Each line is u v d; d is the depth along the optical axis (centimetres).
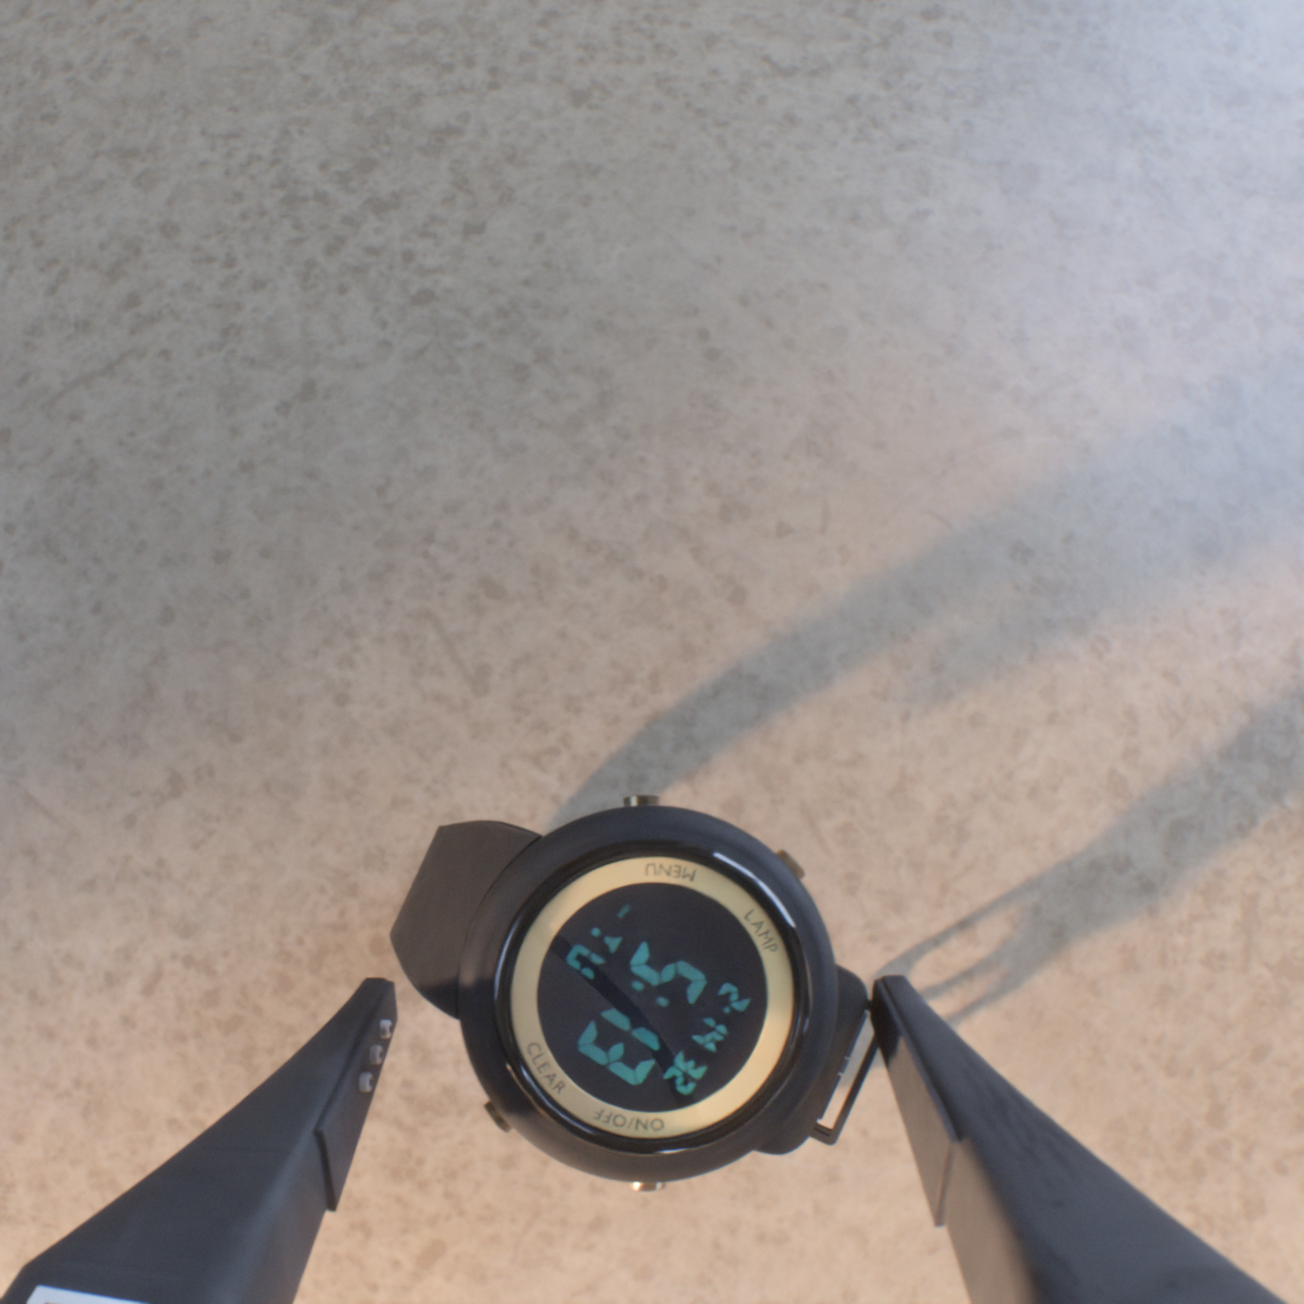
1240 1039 16.5
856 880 18.0
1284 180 18.8
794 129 20.5
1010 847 17.7
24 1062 19.5
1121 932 17.1
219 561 20.6
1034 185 19.6
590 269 20.5
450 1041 18.5
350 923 19.1
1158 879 17.2
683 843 12.6
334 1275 18.1
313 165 21.8
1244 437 18.2
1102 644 18.0
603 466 19.8
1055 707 18.0
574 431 20.0
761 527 19.2
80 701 20.5
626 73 21.2
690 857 12.6
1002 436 18.9
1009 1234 8.6
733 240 20.2
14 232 22.6
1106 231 19.2
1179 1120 16.4
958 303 19.4
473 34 21.9
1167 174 19.2
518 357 20.4
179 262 21.8
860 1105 17.4
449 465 20.2
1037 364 19.0
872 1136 17.2
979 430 19.0
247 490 20.7
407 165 21.5
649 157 20.8
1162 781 17.4
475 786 19.2
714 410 19.7
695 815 12.9
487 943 12.9
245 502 20.7
